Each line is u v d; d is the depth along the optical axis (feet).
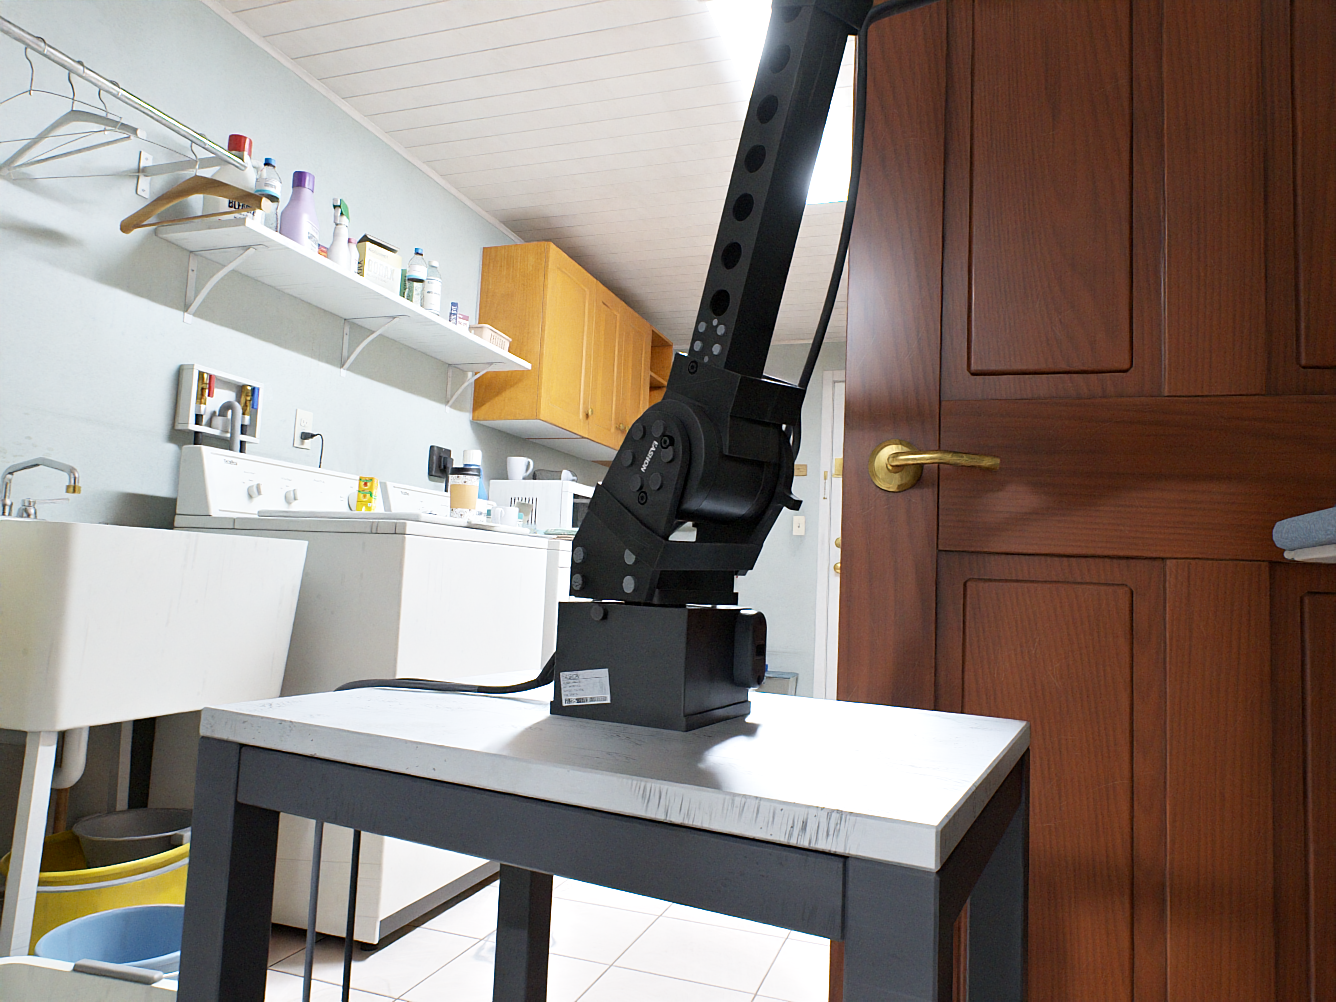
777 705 2.003
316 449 9.184
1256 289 3.238
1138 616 3.274
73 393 6.712
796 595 17.311
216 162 6.979
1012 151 3.534
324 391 9.284
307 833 6.397
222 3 7.868
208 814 1.595
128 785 6.579
